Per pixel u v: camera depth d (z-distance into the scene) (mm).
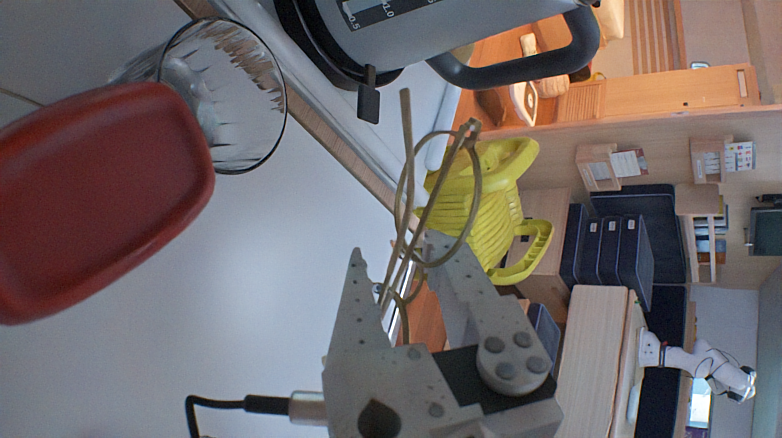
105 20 277
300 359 404
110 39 280
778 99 3197
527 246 2837
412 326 2171
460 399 146
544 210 2896
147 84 135
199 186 148
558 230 2782
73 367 259
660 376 3154
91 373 267
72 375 258
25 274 107
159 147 138
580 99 3690
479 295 184
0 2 225
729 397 2459
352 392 142
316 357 419
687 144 2272
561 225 2789
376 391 142
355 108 467
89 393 265
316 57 403
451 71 478
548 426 140
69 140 117
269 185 384
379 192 495
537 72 441
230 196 354
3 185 103
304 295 411
